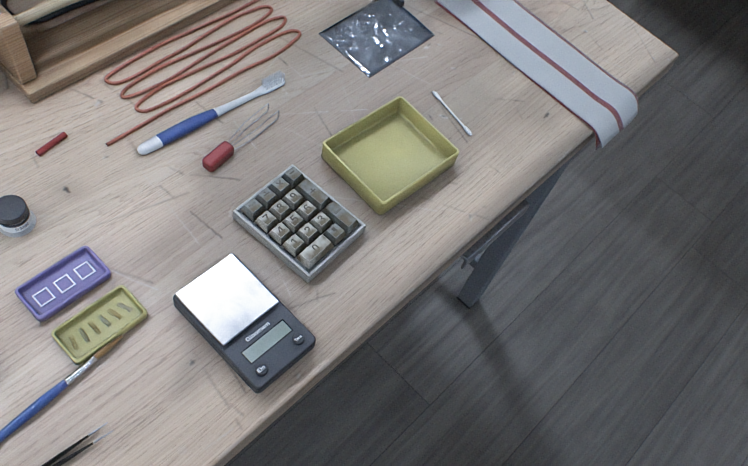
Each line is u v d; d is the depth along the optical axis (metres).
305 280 0.703
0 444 0.584
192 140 0.768
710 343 1.705
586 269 1.751
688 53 2.229
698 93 2.144
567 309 1.683
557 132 0.867
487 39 0.923
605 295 1.722
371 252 0.737
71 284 0.660
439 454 1.457
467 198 0.793
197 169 0.751
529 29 0.948
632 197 1.893
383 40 0.893
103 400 0.616
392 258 0.738
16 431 0.592
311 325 0.685
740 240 1.883
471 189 0.800
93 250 0.684
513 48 0.923
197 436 0.615
